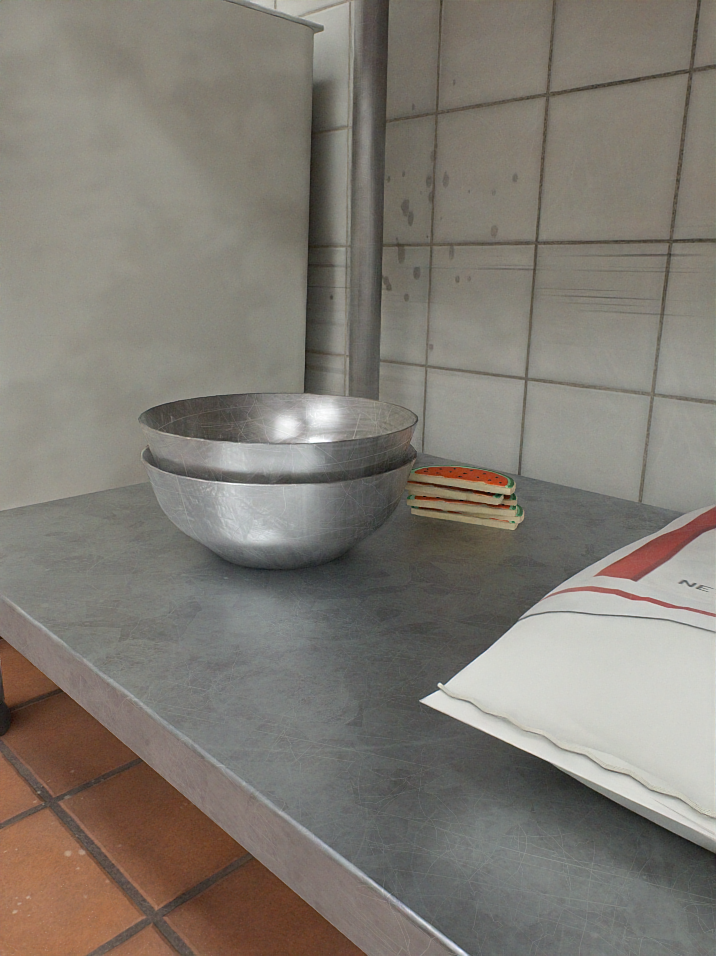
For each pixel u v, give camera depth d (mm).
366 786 340
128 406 898
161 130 854
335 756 360
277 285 1014
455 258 934
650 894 283
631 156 762
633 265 780
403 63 940
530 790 339
